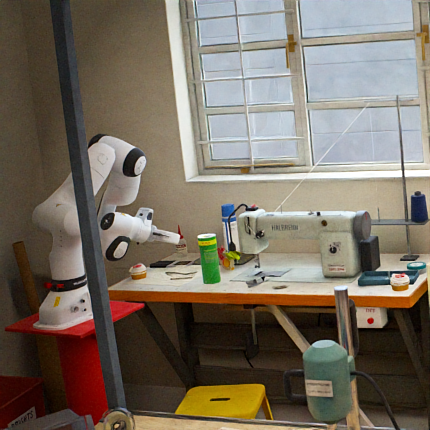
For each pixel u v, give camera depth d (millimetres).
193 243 4224
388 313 3863
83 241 2123
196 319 4314
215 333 4143
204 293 3611
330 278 3657
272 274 3771
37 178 4336
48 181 4374
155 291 3675
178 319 4140
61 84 2044
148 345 4426
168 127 4124
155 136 4153
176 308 4129
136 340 4439
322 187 3982
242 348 4114
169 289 3685
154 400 4473
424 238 3906
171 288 3696
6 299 4137
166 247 4270
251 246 3730
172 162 4159
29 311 4284
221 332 4133
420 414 4084
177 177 4169
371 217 3951
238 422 2157
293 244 4083
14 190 4186
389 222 3812
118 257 3685
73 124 2059
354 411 1925
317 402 1788
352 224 3615
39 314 3278
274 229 3692
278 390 4119
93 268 2133
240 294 3567
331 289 3525
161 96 4098
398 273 3614
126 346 4465
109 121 4203
